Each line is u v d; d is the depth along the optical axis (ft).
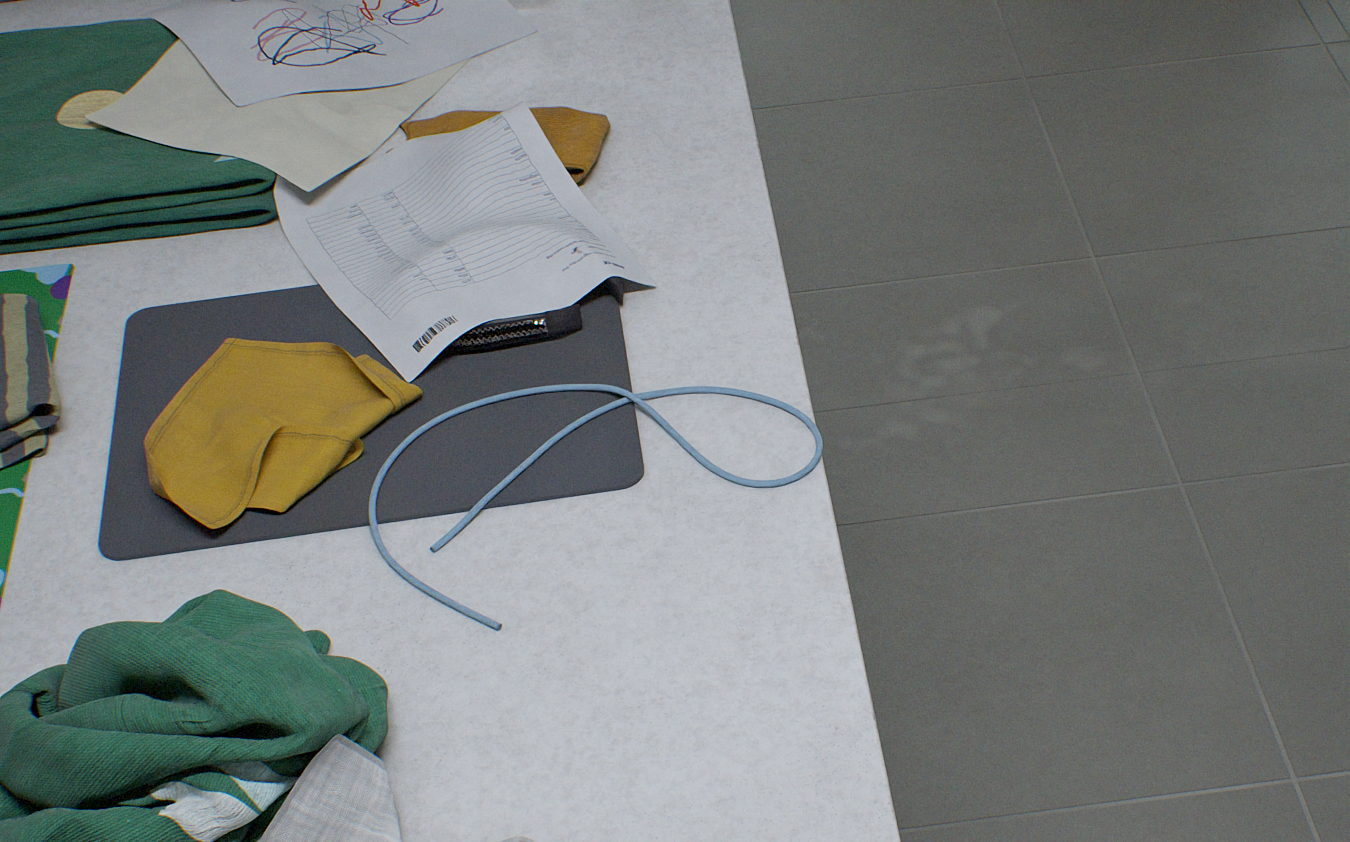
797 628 4.395
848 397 8.996
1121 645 7.872
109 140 5.701
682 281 5.284
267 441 4.765
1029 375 9.032
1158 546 8.239
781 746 4.166
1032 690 7.736
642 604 4.472
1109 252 9.628
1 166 5.640
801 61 10.967
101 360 5.188
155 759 3.812
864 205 10.005
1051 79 10.706
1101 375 9.005
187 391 5.020
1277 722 7.559
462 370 5.058
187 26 6.059
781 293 5.225
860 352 9.210
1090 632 7.929
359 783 3.991
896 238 9.800
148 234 5.542
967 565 8.224
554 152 5.598
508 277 5.252
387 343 5.115
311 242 5.494
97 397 5.084
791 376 4.990
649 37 6.145
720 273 5.299
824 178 10.186
